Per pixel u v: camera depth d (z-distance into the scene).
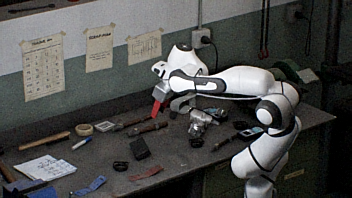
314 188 4.854
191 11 4.857
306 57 5.519
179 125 4.625
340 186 5.881
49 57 4.403
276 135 3.766
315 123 4.671
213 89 3.804
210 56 5.040
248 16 5.122
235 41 5.120
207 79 3.802
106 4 4.511
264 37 5.250
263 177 3.982
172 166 4.244
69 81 4.518
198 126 4.492
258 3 5.138
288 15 5.280
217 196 4.418
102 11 4.509
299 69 4.756
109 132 4.543
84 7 4.438
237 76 3.767
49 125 4.483
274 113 3.669
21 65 4.323
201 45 4.909
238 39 5.129
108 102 4.661
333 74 5.121
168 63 3.984
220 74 3.799
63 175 4.141
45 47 4.371
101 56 4.588
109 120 4.663
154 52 4.788
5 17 4.237
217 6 4.958
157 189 4.630
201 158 4.318
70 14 4.401
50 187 3.710
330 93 5.325
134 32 4.670
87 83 4.589
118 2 4.551
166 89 4.040
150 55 4.778
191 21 4.879
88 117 4.613
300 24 5.398
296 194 4.778
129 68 4.722
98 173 4.174
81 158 4.298
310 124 4.660
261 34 5.150
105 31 4.556
